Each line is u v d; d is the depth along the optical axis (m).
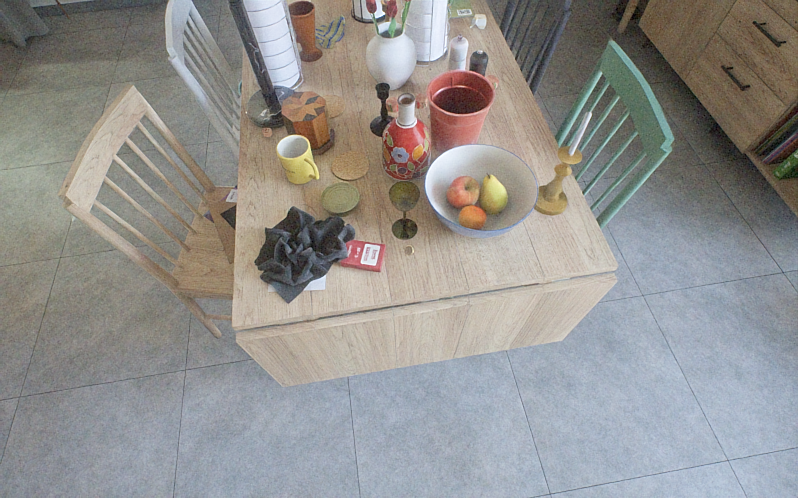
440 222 1.007
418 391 1.534
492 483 1.377
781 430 1.432
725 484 1.356
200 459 1.439
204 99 1.336
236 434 1.477
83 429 1.500
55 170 2.153
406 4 1.091
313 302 0.909
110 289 1.788
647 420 1.461
